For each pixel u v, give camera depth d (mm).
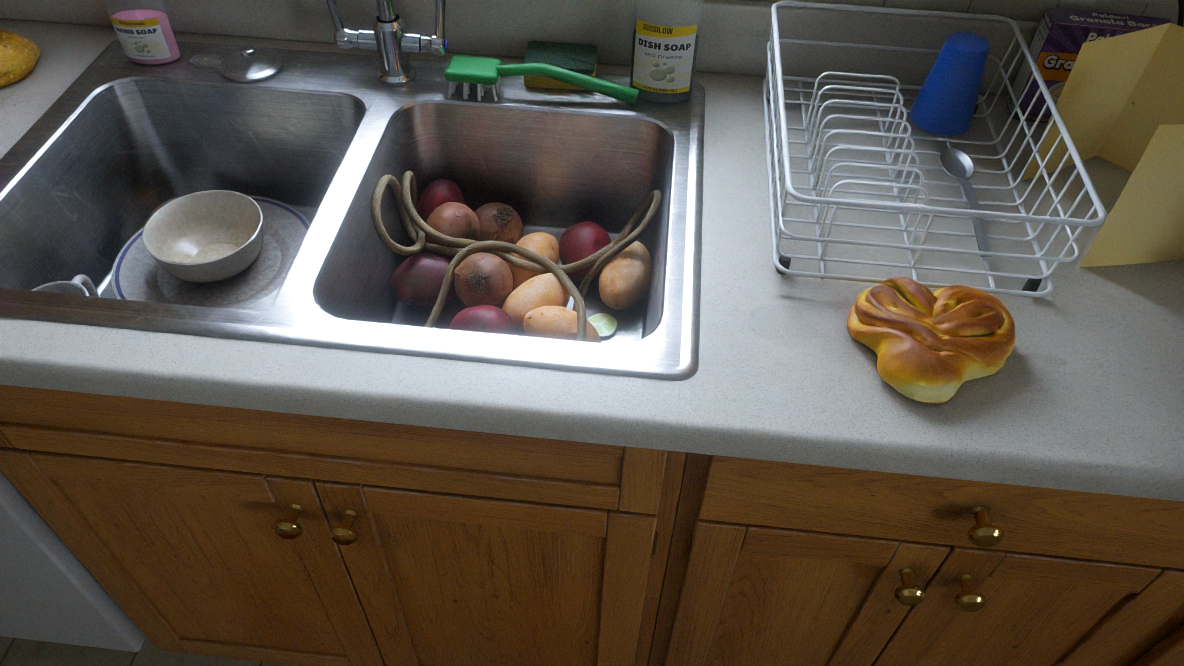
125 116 1170
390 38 1101
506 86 1152
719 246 948
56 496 1072
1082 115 999
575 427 792
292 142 1193
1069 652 1110
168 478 1010
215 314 858
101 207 1145
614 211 1219
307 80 1150
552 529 1005
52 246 1059
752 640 1187
